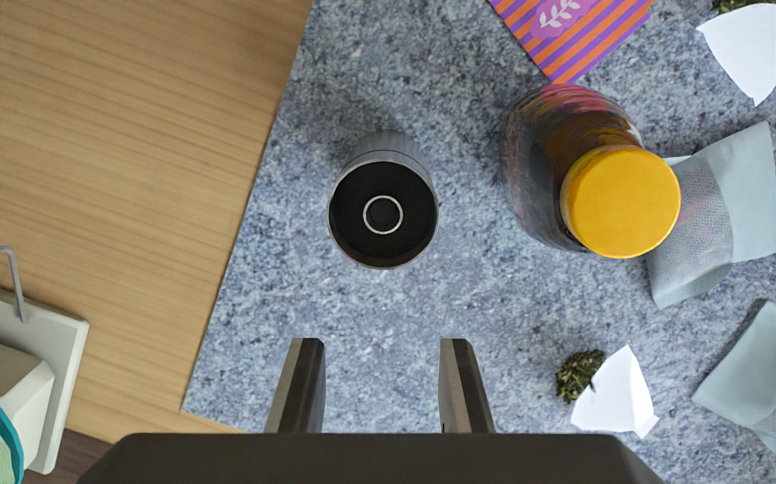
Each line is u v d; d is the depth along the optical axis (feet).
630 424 1.252
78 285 1.329
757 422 1.384
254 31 1.207
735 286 1.345
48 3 1.188
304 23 1.205
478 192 1.287
